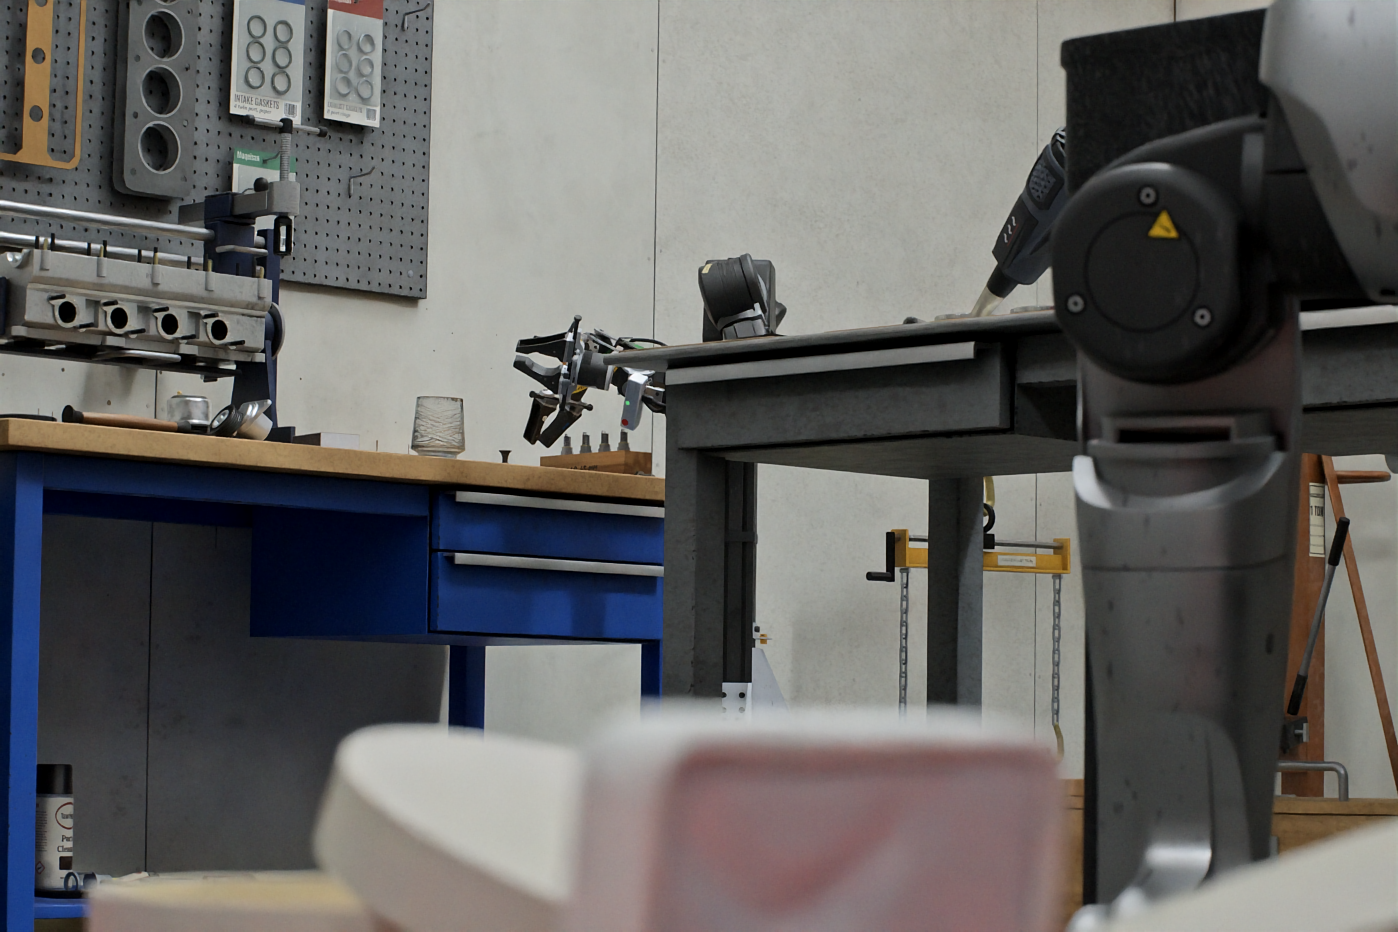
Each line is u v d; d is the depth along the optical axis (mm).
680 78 6826
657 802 308
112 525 5763
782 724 318
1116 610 1424
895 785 327
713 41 6901
